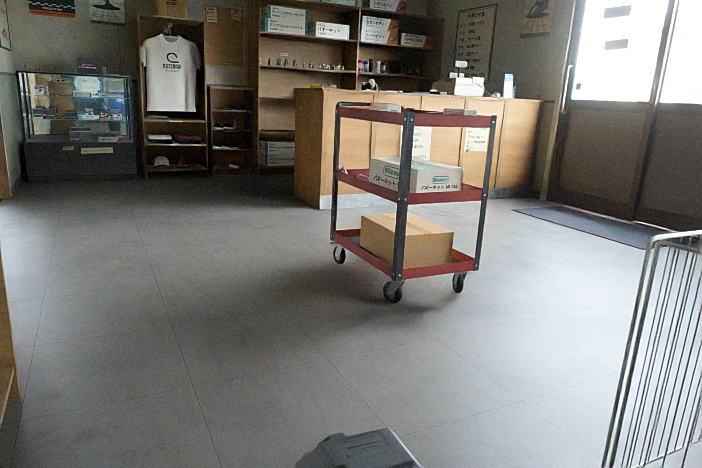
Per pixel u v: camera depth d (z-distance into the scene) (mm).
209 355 1745
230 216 3661
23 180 4581
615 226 3926
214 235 3169
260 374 1644
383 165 2349
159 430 1353
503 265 2867
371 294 2353
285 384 1595
